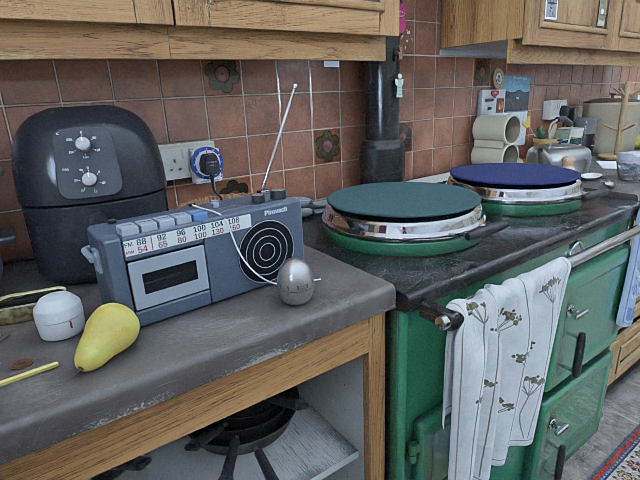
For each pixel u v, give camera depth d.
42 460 0.505
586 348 1.252
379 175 1.393
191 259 0.663
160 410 0.579
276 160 1.303
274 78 1.237
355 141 1.456
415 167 1.649
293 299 0.678
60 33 0.694
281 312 0.675
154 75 1.056
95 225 0.662
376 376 0.819
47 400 0.492
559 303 0.939
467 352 0.732
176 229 0.639
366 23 0.967
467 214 0.946
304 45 0.947
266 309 0.687
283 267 0.679
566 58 1.549
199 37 0.819
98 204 0.767
